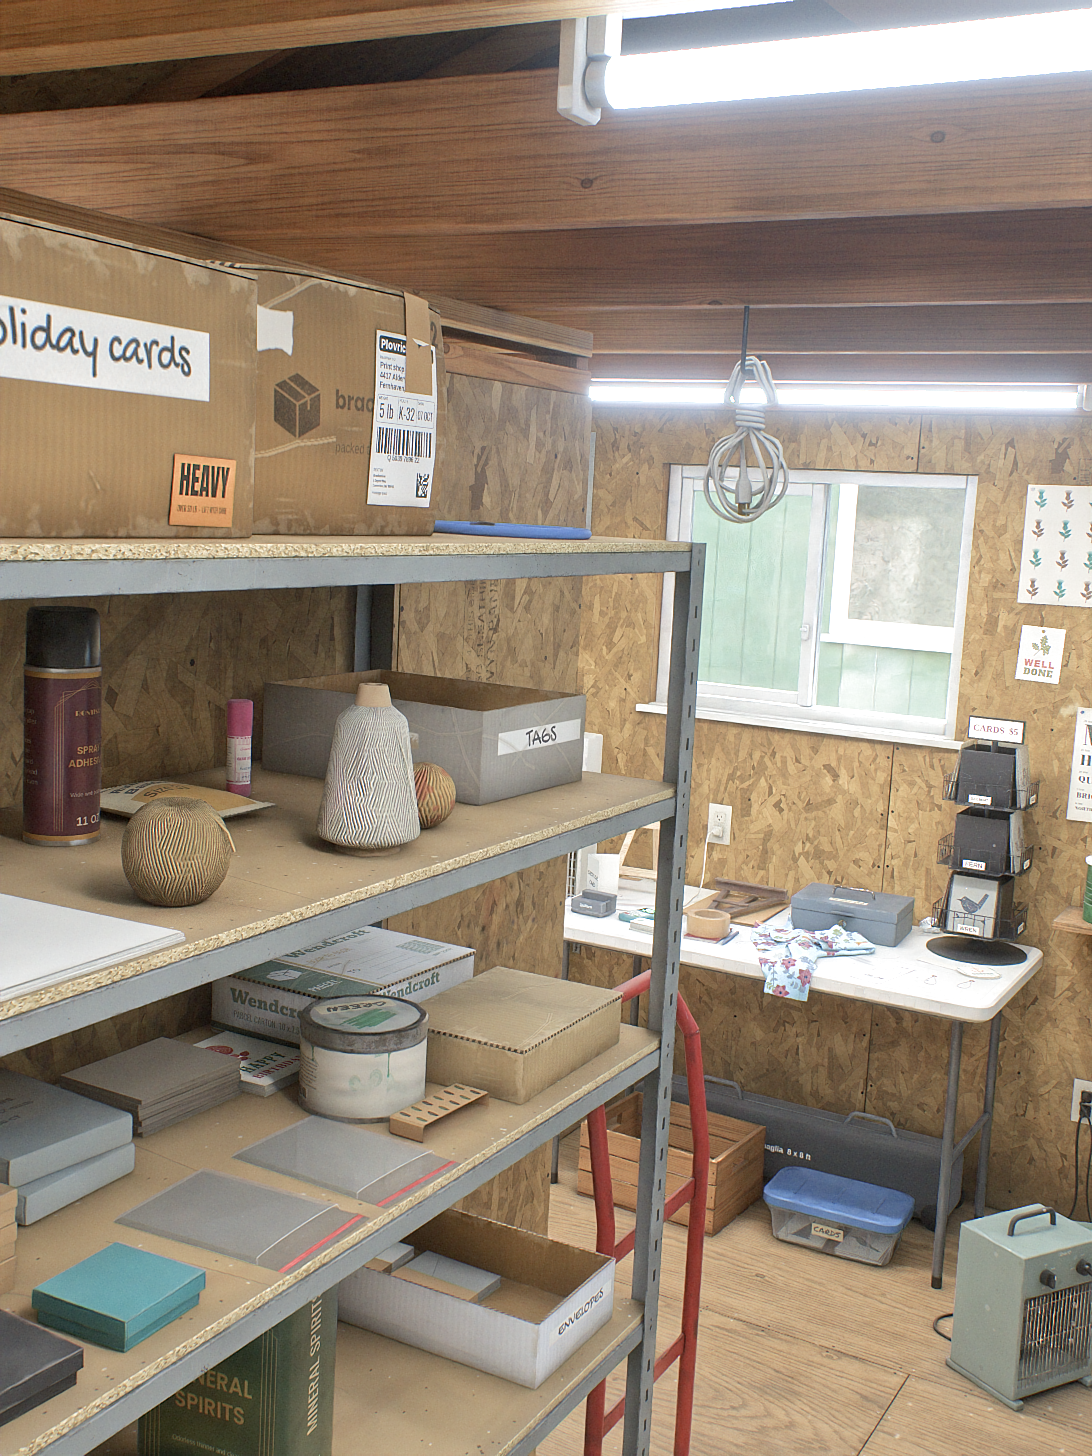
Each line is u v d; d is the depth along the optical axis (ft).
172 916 3.947
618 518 15.404
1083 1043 13.774
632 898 14.742
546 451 7.993
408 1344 6.035
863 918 13.626
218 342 3.889
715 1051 15.470
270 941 3.970
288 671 6.386
